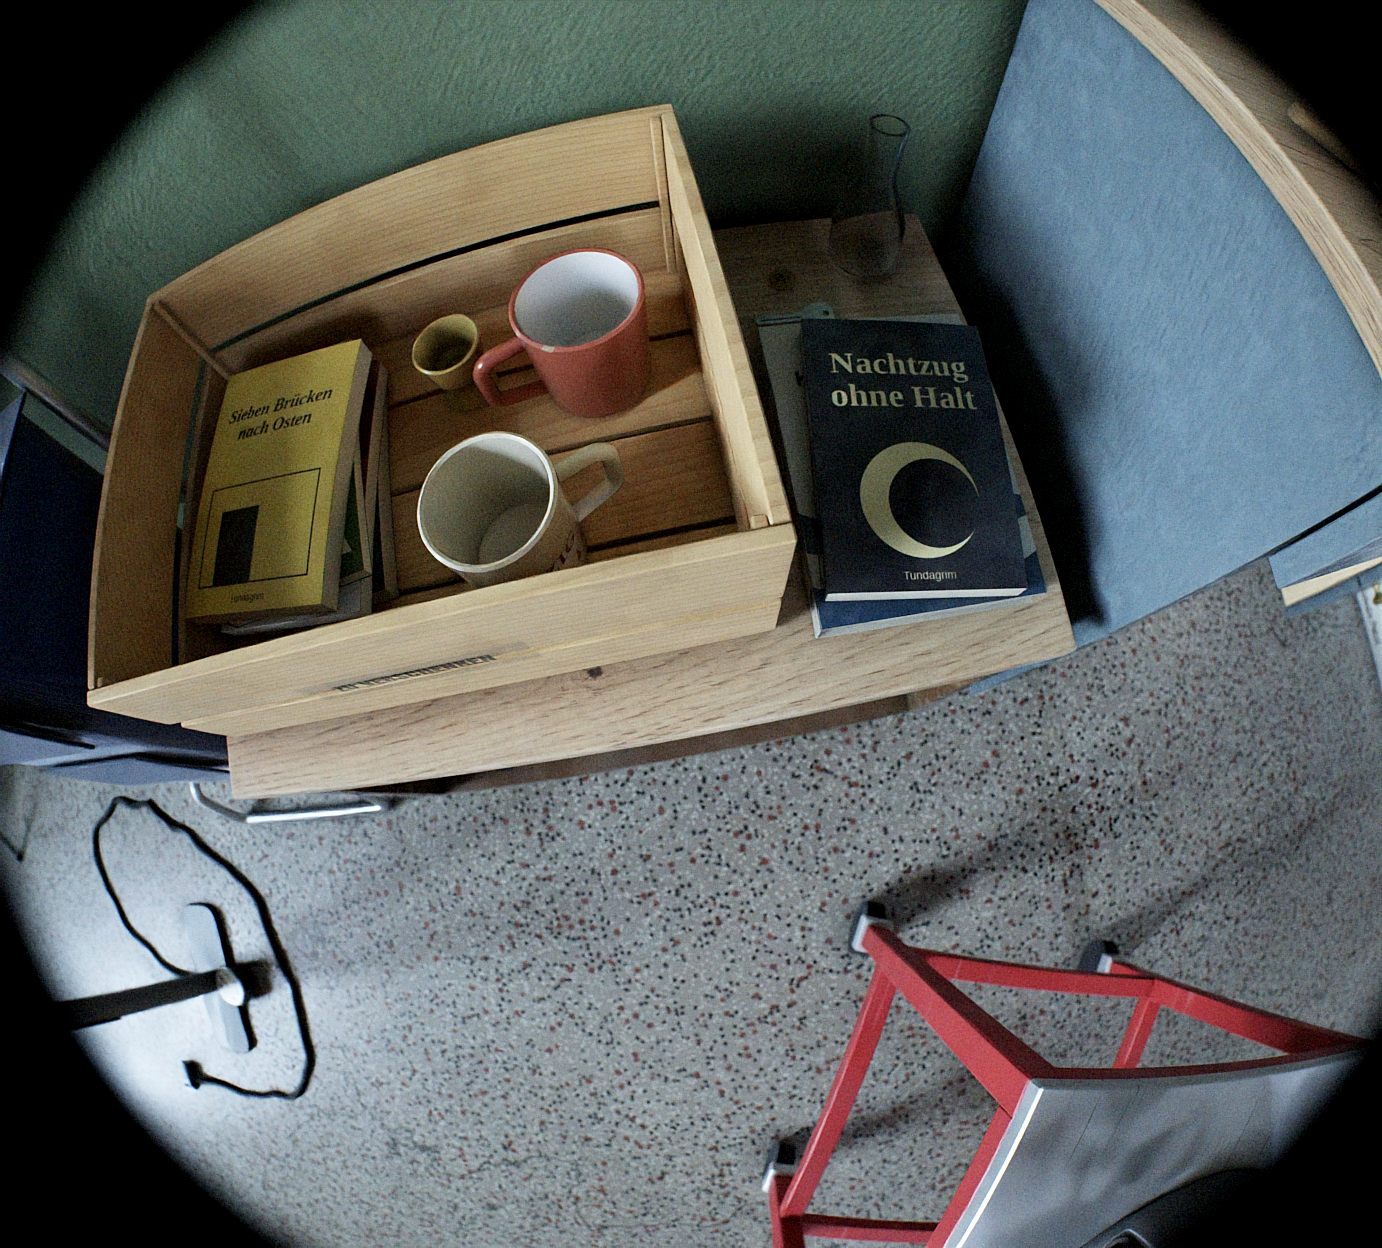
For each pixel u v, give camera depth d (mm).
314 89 289
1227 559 319
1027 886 836
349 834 857
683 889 845
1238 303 254
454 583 459
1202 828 843
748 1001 809
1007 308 510
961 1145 743
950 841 854
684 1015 804
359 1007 796
